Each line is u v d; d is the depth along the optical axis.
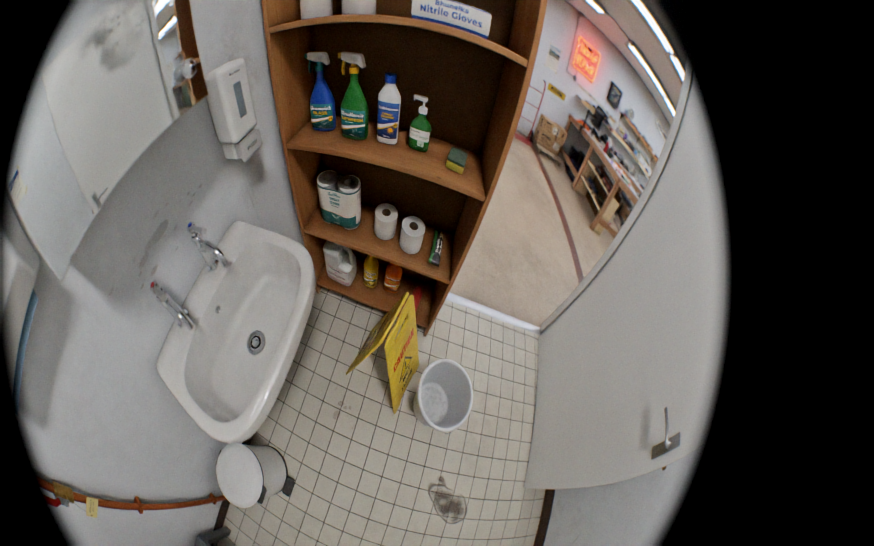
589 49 1.341
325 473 0.960
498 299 1.491
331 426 1.092
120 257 0.273
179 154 0.385
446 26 0.342
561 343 1.000
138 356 0.343
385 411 1.139
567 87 2.177
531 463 0.856
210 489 0.641
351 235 1.060
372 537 0.781
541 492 0.765
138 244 0.323
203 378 0.480
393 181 1.007
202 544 0.449
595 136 1.956
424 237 1.062
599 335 0.654
